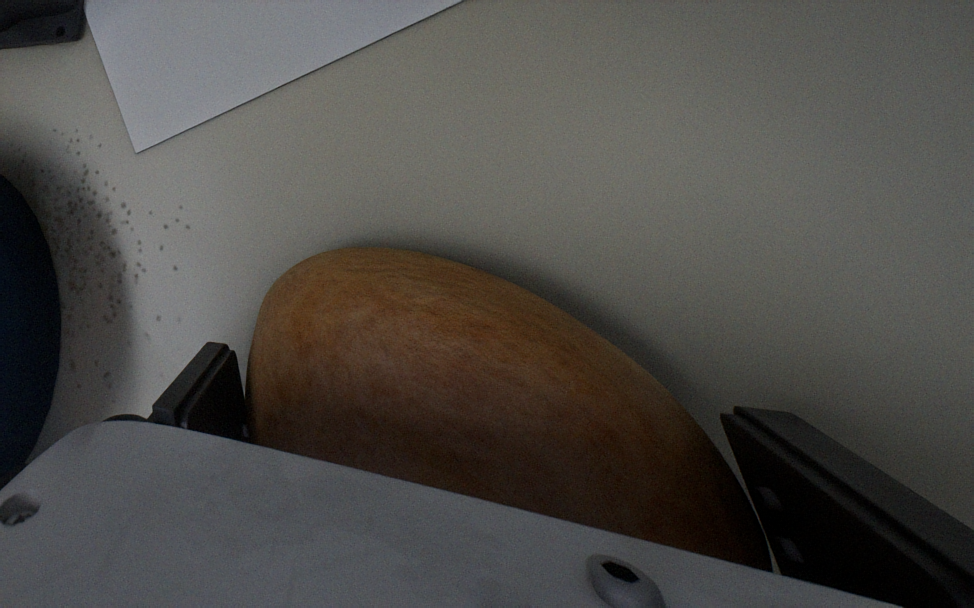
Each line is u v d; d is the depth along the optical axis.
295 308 0.100
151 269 0.155
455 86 0.123
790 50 0.093
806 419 0.081
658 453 0.064
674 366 0.090
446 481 0.069
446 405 0.072
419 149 0.123
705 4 0.102
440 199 0.118
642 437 0.065
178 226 0.155
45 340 0.157
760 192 0.090
